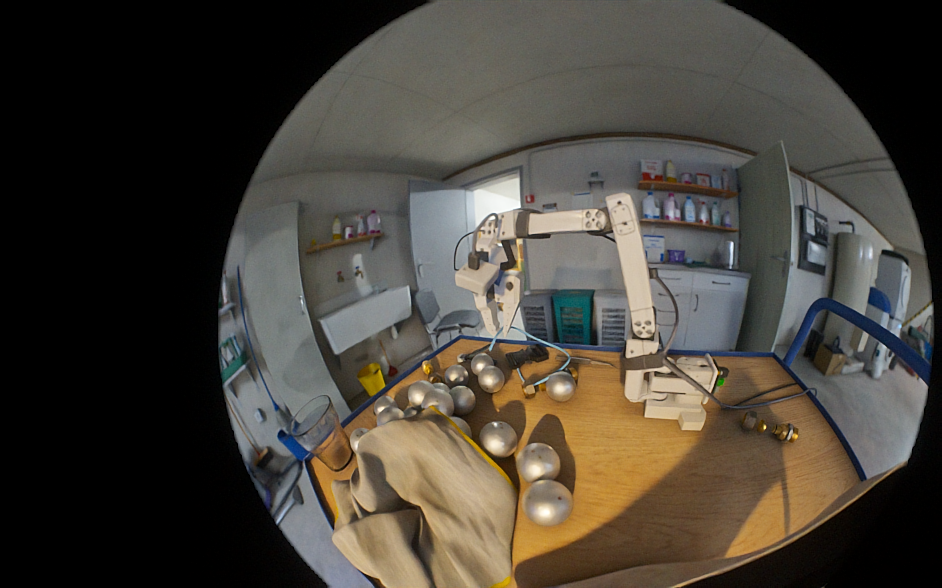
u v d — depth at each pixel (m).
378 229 1.269
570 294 1.882
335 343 0.790
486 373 0.282
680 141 1.310
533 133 1.401
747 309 1.520
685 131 1.179
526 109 0.983
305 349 0.537
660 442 0.201
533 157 1.709
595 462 0.186
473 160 1.730
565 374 0.275
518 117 1.082
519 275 0.265
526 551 0.095
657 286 1.560
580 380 0.327
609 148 1.528
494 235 0.221
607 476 0.169
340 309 1.014
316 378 0.614
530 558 0.089
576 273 2.140
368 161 0.789
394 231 1.561
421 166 1.419
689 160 1.380
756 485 0.112
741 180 1.235
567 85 0.728
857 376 0.733
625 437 0.215
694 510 0.116
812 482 0.071
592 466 0.182
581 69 0.558
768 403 0.208
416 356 2.013
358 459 0.087
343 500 0.052
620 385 0.309
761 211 1.071
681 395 0.224
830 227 0.959
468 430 0.197
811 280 1.360
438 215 1.714
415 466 0.124
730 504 0.107
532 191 1.878
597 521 0.124
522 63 0.454
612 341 1.964
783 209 0.782
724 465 0.150
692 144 1.275
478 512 0.120
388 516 0.067
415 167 1.379
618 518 0.125
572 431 0.230
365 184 0.975
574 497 0.149
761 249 1.195
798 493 0.074
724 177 1.245
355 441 0.124
